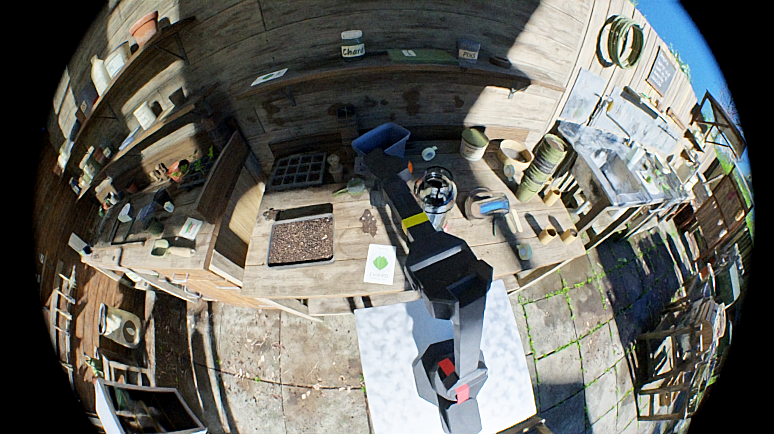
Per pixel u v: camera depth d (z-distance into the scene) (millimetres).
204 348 1064
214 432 681
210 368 989
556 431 715
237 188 814
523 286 1037
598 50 522
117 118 378
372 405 442
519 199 766
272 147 872
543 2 377
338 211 753
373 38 568
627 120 853
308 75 505
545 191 805
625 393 672
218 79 547
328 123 857
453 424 367
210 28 358
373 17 500
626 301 1153
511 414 395
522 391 431
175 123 616
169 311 1163
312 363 1114
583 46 539
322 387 1036
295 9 423
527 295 1320
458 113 872
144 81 358
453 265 285
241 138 779
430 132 921
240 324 1211
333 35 537
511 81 718
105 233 558
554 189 732
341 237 697
